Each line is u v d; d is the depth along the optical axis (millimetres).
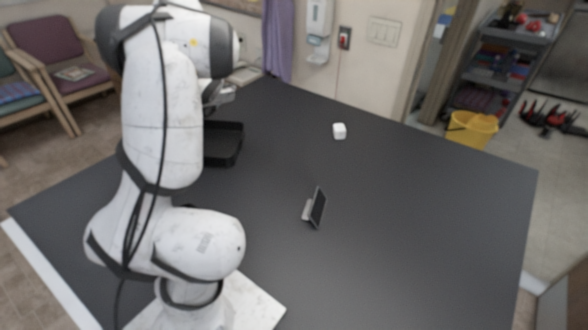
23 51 2505
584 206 2162
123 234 439
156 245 440
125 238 429
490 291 793
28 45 2578
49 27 2649
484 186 1087
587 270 1327
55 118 2966
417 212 992
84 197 1030
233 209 995
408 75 1472
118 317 735
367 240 907
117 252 445
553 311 1430
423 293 786
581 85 3158
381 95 1633
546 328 1421
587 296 1244
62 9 2742
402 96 1548
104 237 446
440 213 990
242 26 2017
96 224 457
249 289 772
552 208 2144
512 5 2423
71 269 830
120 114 3035
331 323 728
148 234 444
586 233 1985
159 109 394
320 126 1372
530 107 3029
